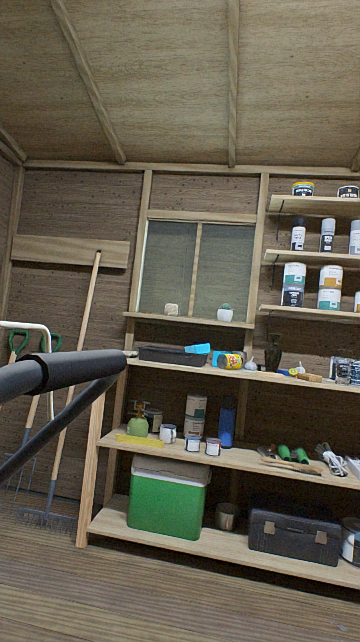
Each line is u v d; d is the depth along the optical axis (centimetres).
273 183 205.6
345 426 191.8
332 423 192.9
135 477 171.2
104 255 213.2
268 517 162.7
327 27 131.3
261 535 162.7
